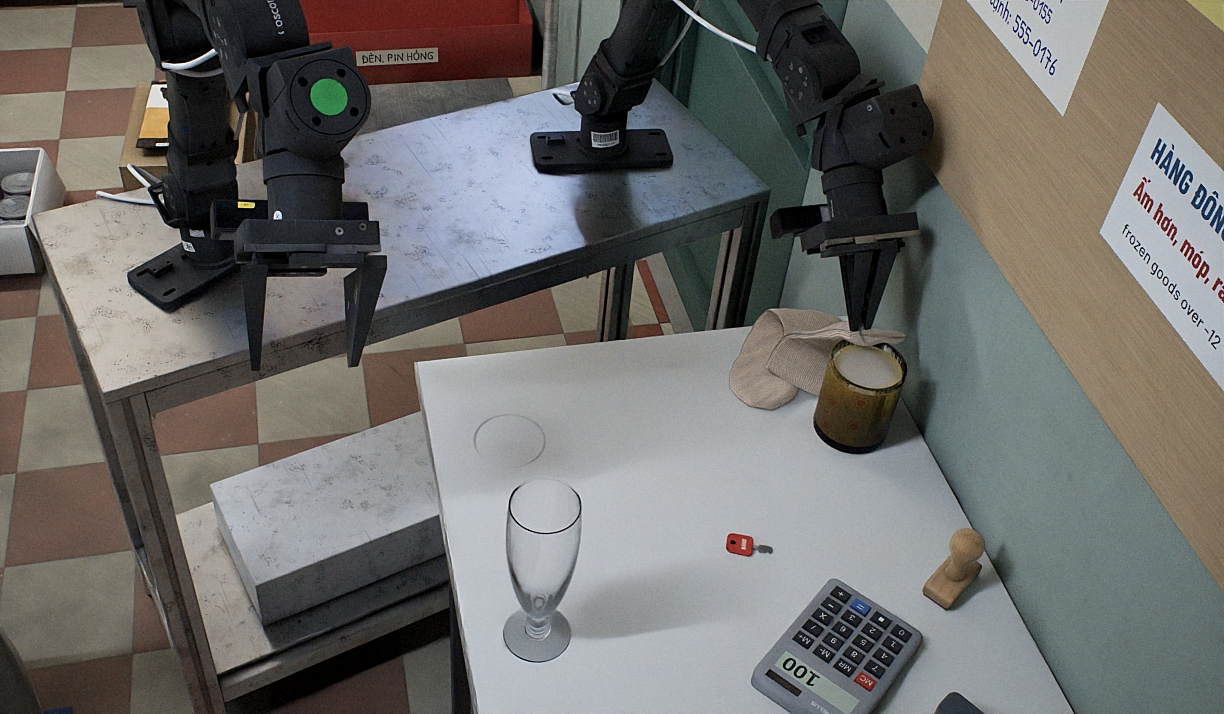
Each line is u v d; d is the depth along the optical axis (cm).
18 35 313.9
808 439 131.9
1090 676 108.0
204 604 182.0
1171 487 92.9
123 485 179.8
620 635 112.5
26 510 209.5
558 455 127.3
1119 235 95.6
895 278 136.5
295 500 184.4
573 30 280.7
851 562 120.6
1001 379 117.2
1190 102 86.5
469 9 322.8
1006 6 107.4
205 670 168.7
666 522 122.2
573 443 128.7
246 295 92.2
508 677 108.4
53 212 150.3
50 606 196.7
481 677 108.2
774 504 125.1
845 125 120.9
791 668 109.3
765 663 109.4
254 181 158.1
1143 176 92.2
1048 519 111.9
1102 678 106.3
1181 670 95.9
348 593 185.5
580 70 278.1
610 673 109.6
